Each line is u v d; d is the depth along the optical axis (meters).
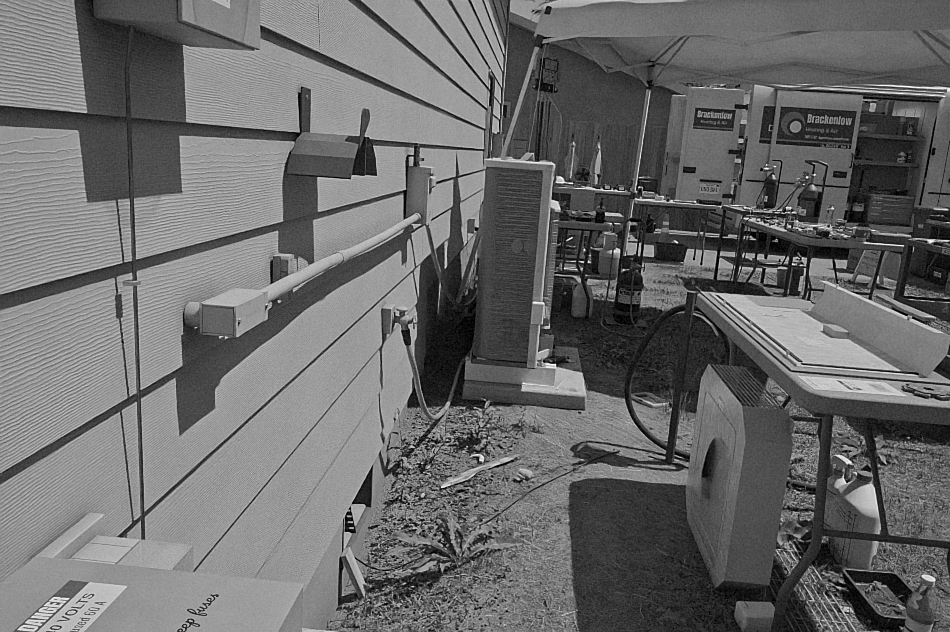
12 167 0.736
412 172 2.889
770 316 2.350
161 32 0.916
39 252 0.778
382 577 2.516
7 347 0.750
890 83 5.622
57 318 0.827
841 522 2.350
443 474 3.042
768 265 6.930
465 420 3.452
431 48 3.253
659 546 2.388
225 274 1.266
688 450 3.211
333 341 2.030
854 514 2.290
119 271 0.947
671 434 3.017
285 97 1.479
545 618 2.088
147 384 1.020
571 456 3.097
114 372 0.940
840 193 10.659
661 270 8.508
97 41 0.853
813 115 10.498
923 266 9.340
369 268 2.394
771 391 4.149
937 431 3.638
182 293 1.115
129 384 0.975
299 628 0.647
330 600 2.312
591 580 2.221
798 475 3.029
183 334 1.120
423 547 2.446
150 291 1.023
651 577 2.211
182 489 1.176
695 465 2.518
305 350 1.748
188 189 1.103
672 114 12.332
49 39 0.771
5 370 0.748
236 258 1.311
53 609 0.589
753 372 4.512
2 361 0.744
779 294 7.401
